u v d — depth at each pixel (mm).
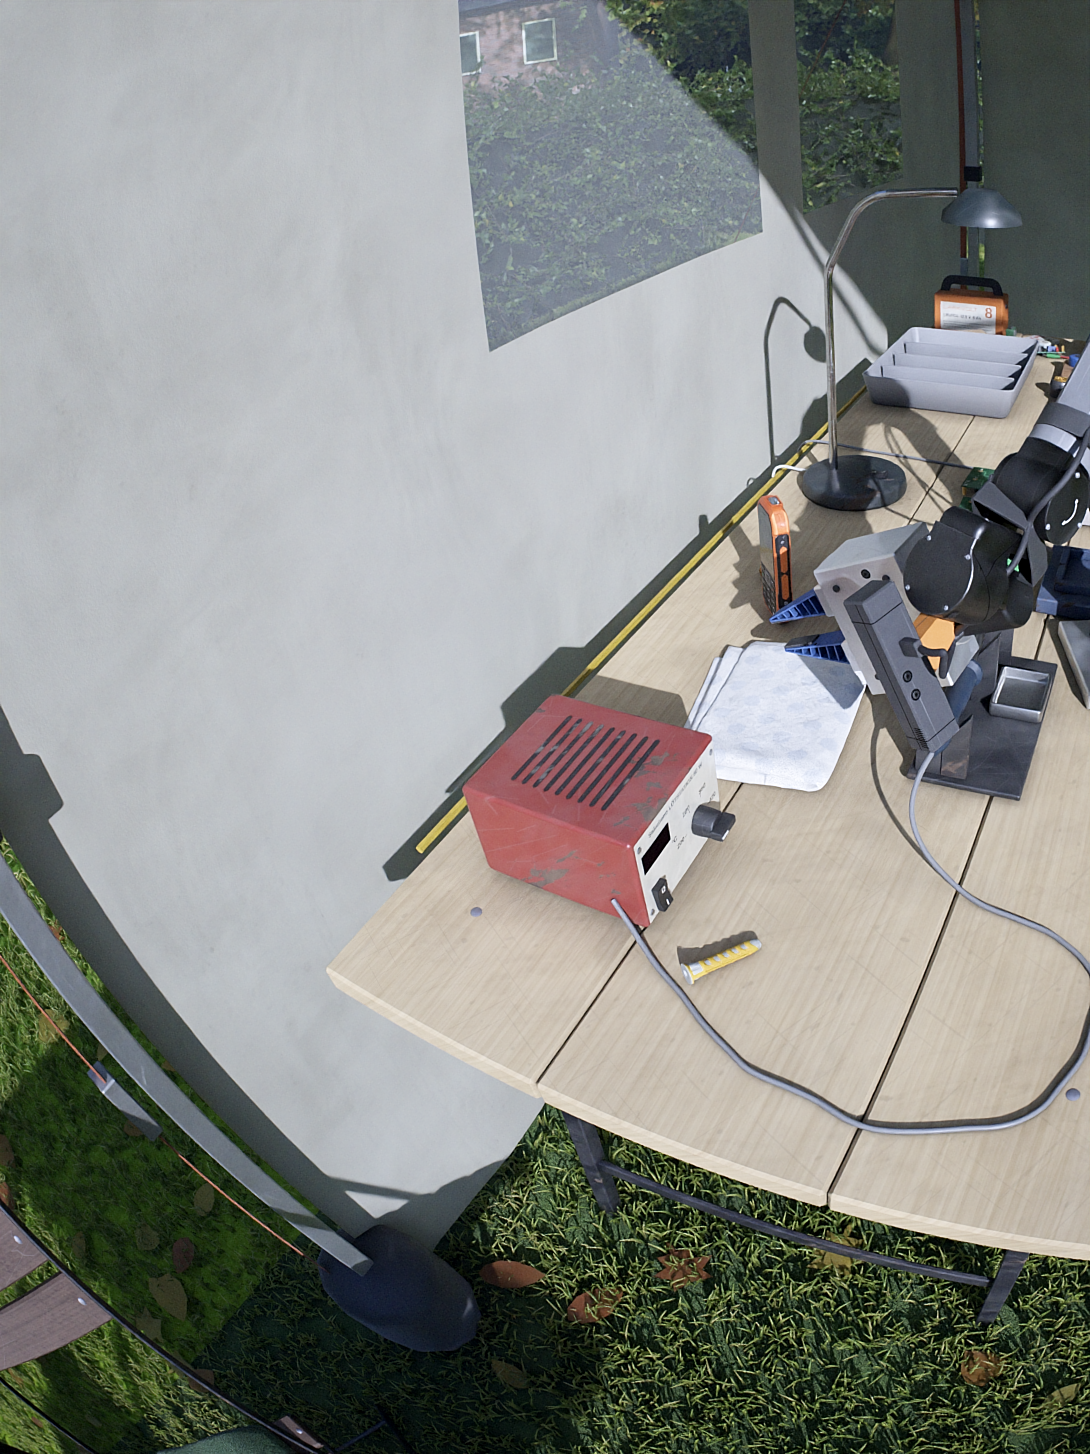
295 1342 730
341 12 621
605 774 670
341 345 733
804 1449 672
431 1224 946
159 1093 513
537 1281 930
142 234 511
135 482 555
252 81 562
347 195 697
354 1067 827
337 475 758
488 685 1017
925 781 775
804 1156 482
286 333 672
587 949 638
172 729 611
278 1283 832
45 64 365
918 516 1215
